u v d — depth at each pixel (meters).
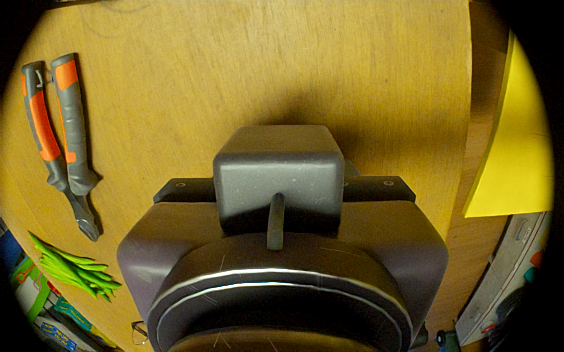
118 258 0.069
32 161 0.215
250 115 0.187
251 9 0.148
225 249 0.056
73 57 0.154
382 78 0.167
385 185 0.098
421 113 0.178
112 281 0.316
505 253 1.349
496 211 0.279
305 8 0.146
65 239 0.278
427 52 0.153
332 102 0.179
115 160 0.211
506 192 0.262
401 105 0.176
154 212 0.084
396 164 0.202
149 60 0.166
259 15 0.150
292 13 0.148
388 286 0.053
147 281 0.068
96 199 0.237
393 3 0.138
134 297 0.072
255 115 0.187
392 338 0.054
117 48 0.160
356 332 0.051
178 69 0.170
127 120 0.191
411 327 0.053
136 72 0.170
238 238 0.058
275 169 0.065
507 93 0.197
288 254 0.051
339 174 0.065
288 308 0.051
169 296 0.052
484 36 0.404
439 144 0.190
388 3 0.139
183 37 0.158
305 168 0.064
